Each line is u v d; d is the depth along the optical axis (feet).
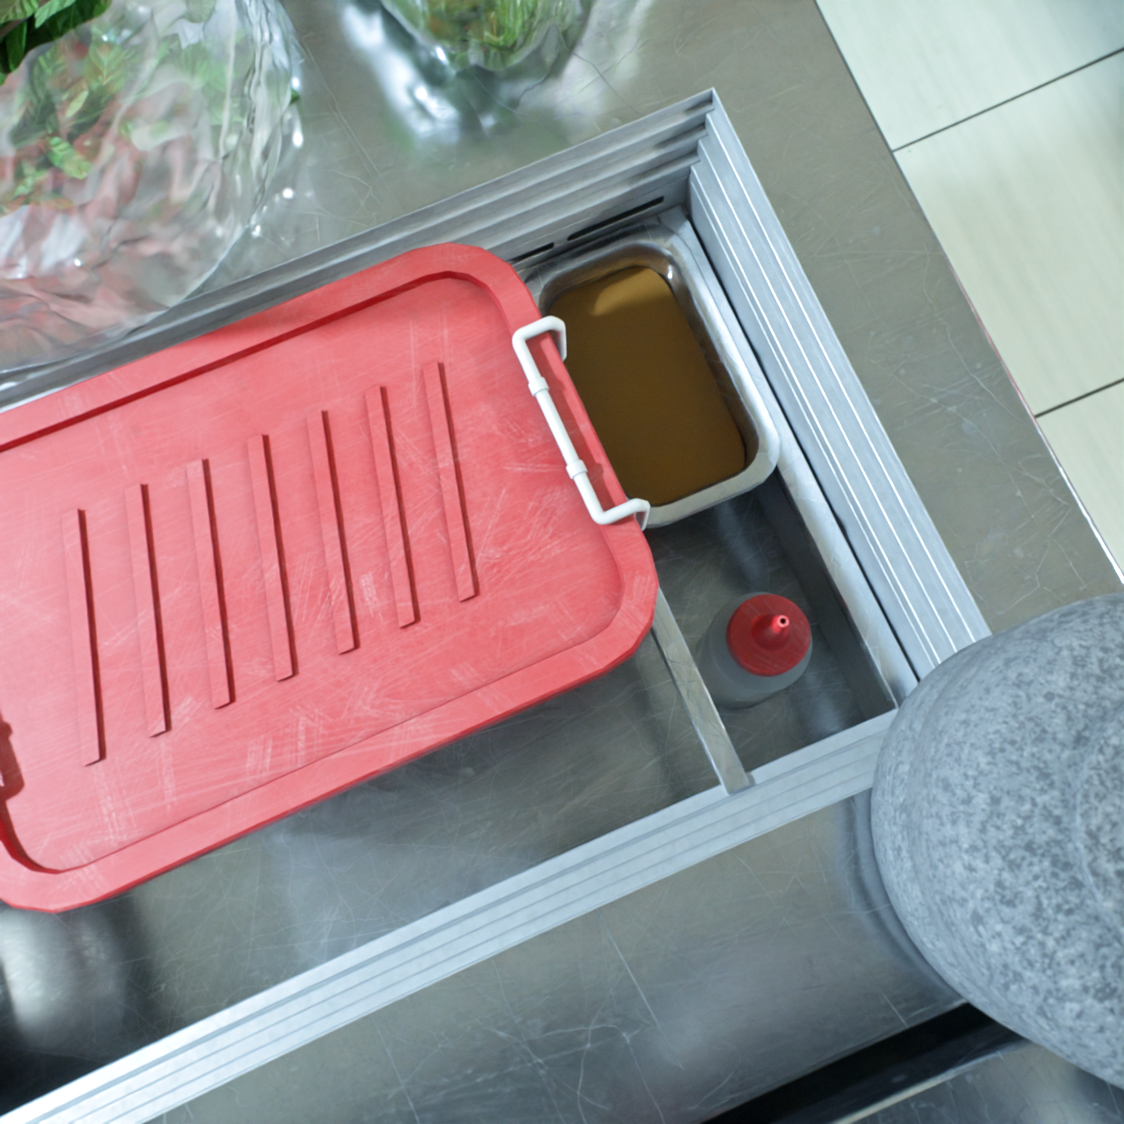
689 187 2.210
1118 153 5.053
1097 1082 1.719
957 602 1.895
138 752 1.820
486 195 2.059
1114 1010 1.363
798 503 2.143
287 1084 1.735
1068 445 4.799
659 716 2.566
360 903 2.497
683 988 1.750
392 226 2.032
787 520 2.490
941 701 1.580
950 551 1.879
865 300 1.970
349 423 1.924
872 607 2.101
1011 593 1.863
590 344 2.297
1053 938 1.377
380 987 1.828
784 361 2.078
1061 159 5.054
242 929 2.491
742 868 1.784
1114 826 1.347
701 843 1.847
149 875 1.769
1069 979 1.373
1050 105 5.105
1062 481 1.899
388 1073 1.735
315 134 2.051
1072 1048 1.414
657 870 1.817
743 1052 1.732
